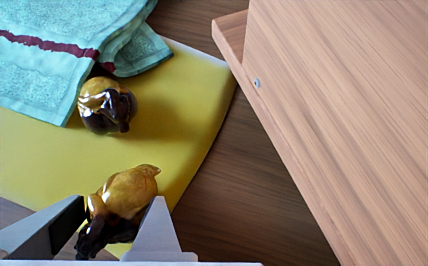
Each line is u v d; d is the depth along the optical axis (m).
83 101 0.171
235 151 0.195
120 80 0.221
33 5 0.233
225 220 0.174
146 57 0.225
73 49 0.210
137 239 0.112
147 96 0.214
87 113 0.180
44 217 0.128
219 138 0.199
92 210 0.139
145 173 0.165
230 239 0.169
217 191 0.182
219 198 0.180
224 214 0.176
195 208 0.178
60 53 0.213
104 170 0.187
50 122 0.197
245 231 0.171
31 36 0.224
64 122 0.197
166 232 0.117
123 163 0.189
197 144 0.195
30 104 0.205
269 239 0.169
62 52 0.212
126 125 0.170
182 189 0.181
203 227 0.172
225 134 0.201
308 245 0.167
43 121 0.204
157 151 0.193
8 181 0.184
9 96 0.209
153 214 0.133
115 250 0.165
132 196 0.153
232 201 0.179
